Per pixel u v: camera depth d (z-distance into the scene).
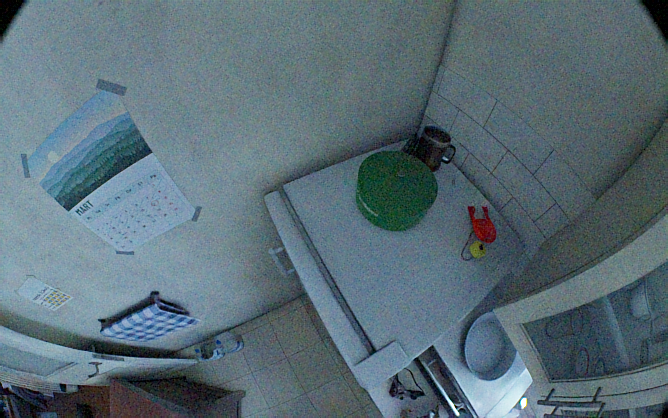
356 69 0.448
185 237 0.591
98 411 0.875
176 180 0.435
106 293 0.524
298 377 1.459
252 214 0.687
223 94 0.351
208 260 0.747
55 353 0.290
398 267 0.476
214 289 0.946
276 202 0.568
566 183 0.339
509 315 0.330
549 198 0.402
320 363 1.524
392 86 0.540
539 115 0.340
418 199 0.464
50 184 0.199
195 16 0.204
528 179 0.447
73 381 0.486
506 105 0.413
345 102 0.520
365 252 0.494
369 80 0.492
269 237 0.847
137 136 0.300
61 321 0.412
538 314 0.260
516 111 0.395
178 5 0.172
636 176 0.120
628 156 0.152
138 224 0.446
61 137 0.174
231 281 0.971
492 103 0.449
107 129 0.245
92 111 0.200
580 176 0.294
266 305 1.550
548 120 0.323
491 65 0.386
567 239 0.302
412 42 0.433
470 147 0.595
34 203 0.178
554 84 0.262
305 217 0.541
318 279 0.465
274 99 0.421
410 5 0.335
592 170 0.257
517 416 0.564
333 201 0.566
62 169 0.210
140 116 0.278
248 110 0.410
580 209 0.318
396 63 0.476
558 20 0.155
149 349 1.140
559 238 0.354
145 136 0.313
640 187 0.101
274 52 0.333
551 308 0.231
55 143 0.169
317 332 1.654
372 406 1.335
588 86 0.184
